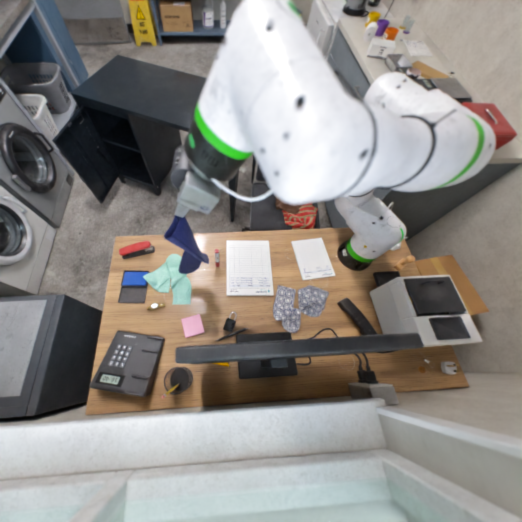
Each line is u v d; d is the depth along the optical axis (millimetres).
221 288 911
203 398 751
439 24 1429
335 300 901
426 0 1506
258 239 1010
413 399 652
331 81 196
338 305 888
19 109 1528
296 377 783
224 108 261
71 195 2027
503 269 1166
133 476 438
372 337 442
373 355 818
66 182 1976
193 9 3088
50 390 756
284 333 830
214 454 480
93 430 492
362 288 924
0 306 818
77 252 1793
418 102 417
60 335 815
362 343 436
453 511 309
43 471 462
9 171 1440
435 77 1269
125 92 1410
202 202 380
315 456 475
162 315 861
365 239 810
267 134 215
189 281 917
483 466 307
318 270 945
